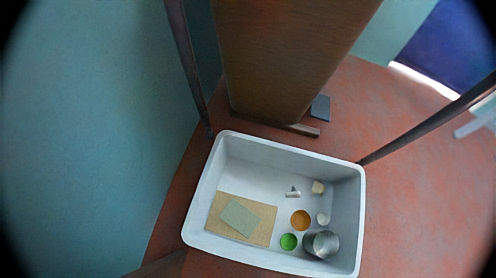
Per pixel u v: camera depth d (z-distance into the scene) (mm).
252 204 467
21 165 105
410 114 687
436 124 207
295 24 255
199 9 367
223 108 629
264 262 294
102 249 242
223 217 422
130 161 296
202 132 580
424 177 541
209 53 517
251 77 409
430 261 396
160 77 321
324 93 695
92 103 187
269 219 451
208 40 478
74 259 178
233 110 588
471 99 142
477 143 652
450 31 534
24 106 100
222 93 662
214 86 656
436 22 543
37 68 103
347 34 241
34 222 120
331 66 315
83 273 193
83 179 194
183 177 508
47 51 108
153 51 275
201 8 374
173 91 386
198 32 406
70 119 159
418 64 782
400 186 523
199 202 348
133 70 244
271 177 517
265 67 367
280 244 415
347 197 413
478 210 469
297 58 320
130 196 314
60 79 133
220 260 411
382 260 412
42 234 129
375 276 391
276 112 522
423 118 686
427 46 668
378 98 712
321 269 307
